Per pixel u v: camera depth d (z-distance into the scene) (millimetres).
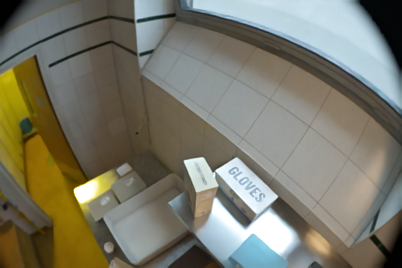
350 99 575
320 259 581
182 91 1046
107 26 1362
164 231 1318
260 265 597
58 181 2738
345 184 564
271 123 765
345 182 565
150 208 1433
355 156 553
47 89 1338
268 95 785
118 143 2265
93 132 1946
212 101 935
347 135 580
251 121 815
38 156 3064
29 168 2862
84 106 1704
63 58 1285
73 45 1275
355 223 511
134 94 1556
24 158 2983
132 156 2544
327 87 639
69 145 1975
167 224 1354
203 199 639
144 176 1626
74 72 1434
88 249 2091
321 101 652
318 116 656
